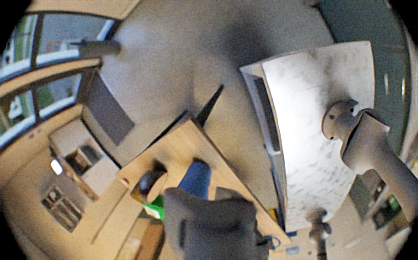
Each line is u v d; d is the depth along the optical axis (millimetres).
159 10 843
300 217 443
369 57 110
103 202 1860
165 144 346
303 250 1229
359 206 940
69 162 1535
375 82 396
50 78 601
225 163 342
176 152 353
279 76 205
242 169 1663
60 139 1248
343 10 298
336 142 238
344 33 454
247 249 62
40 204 647
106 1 496
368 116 104
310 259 1007
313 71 181
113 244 1491
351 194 1233
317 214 403
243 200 125
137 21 911
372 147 96
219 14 829
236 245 65
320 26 649
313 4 518
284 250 1451
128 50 1098
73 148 1449
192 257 60
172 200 117
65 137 1352
